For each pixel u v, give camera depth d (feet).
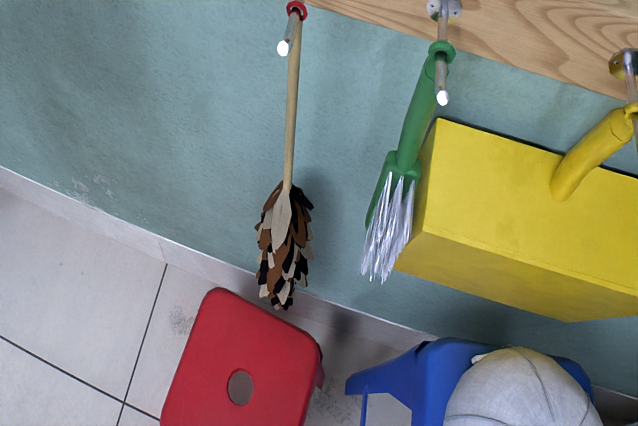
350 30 1.496
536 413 1.422
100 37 1.944
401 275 2.469
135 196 2.896
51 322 3.299
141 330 3.289
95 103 2.313
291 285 2.280
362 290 2.743
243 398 3.089
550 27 1.175
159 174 2.584
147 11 1.745
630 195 1.400
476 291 1.944
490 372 1.594
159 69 1.954
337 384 3.124
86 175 2.949
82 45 2.025
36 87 2.418
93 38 1.965
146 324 3.309
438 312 2.639
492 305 2.394
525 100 1.444
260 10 1.564
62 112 2.498
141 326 3.302
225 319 2.571
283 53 1.114
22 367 3.149
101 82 2.168
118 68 2.048
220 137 2.138
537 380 1.486
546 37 1.198
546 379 1.484
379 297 2.737
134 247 3.520
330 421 3.018
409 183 1.496
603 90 1.240
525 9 1.168
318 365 2.501
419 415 1.793
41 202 3.611
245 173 2.274
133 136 2.401
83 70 2.153
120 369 3.165
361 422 2.577
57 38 2.055
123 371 3.159
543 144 1.538
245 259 2.978
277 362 2.467
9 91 2.561
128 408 3.050
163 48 1.856
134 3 1.739
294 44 1.280
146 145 2.416
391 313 2.843
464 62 1.429
